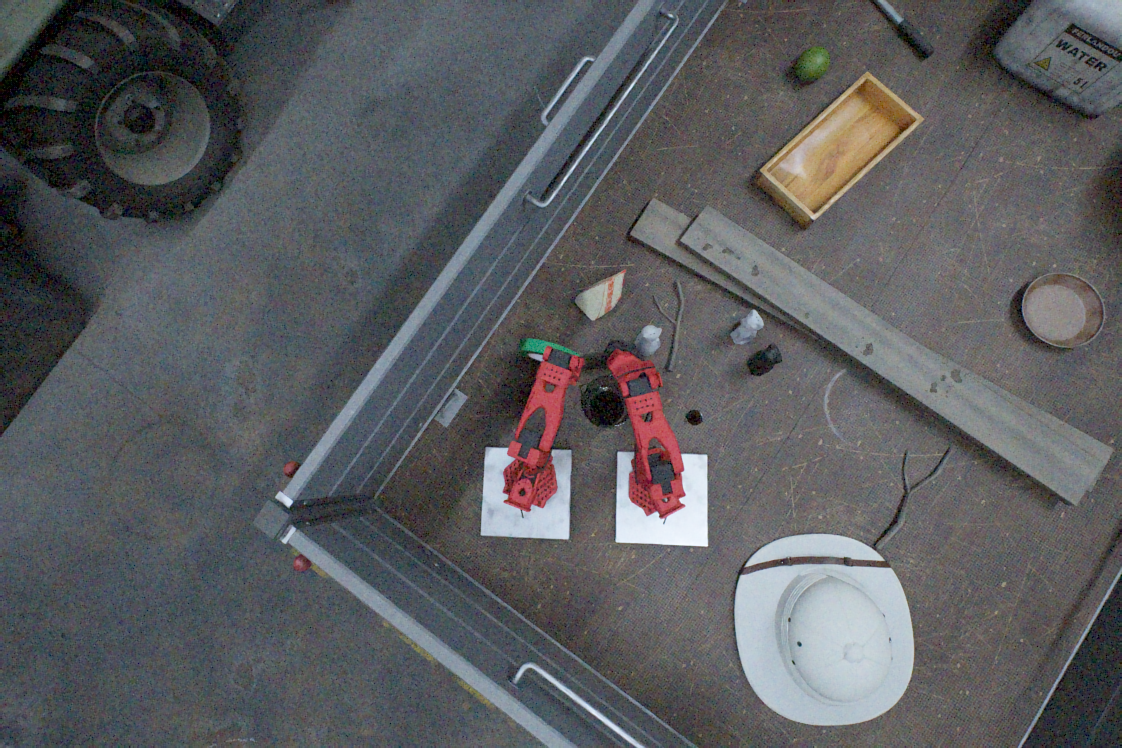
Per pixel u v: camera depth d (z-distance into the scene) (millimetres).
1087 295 1088
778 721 1031
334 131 1900
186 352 1822
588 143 925
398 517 1140
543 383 895
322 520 916
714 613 1067
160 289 1863
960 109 1176
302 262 1838
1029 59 1126
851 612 934
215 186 1849
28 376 1789
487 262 946
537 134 1841
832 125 1181
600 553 1099
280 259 1845
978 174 1153
